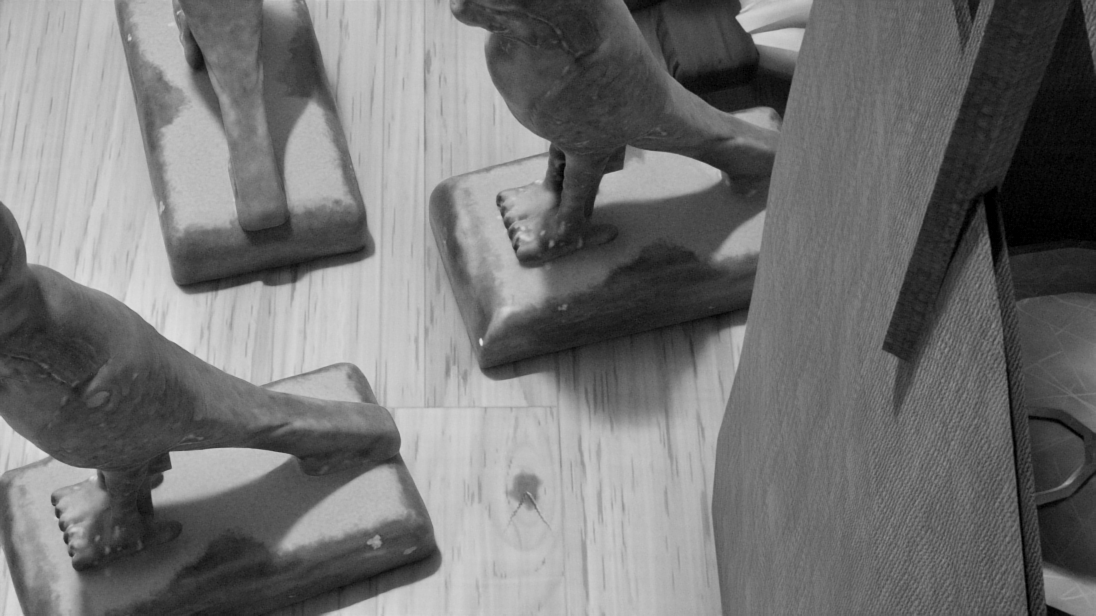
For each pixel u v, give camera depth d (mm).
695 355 497
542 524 474
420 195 530
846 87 309
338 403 459
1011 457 201
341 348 505
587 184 475
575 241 491
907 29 260
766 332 376
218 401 430
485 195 506
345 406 460
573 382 495
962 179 219
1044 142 376
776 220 367
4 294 369
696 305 497
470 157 536
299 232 510
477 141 539
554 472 481
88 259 525
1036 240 397
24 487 467
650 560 467
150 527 452
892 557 253
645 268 490
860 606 271
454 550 471
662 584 463
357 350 504
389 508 458
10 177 541
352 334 507
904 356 249
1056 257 370
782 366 352
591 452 484
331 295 514
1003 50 202
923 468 241
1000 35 200
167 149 520
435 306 510
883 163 271
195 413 420
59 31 570
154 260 523
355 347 504
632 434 486
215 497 462
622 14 439
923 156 246
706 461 481
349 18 566
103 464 412
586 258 493
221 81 500
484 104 546
